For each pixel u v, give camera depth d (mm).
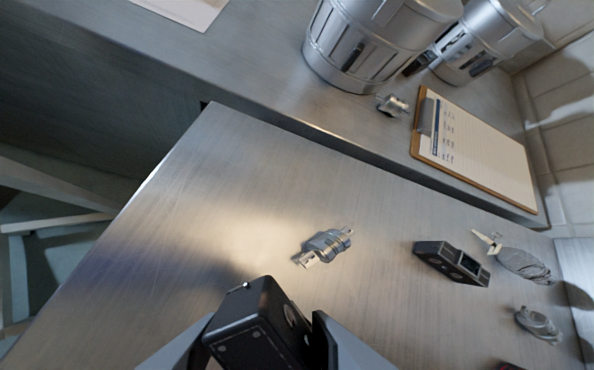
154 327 133
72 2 187
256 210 184
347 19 208
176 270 148
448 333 215
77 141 547
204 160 182
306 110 249
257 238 176
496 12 311
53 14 177
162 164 168
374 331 187
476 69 373
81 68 265
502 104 493
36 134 565
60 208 812
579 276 316
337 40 229
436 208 276
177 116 325
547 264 329
